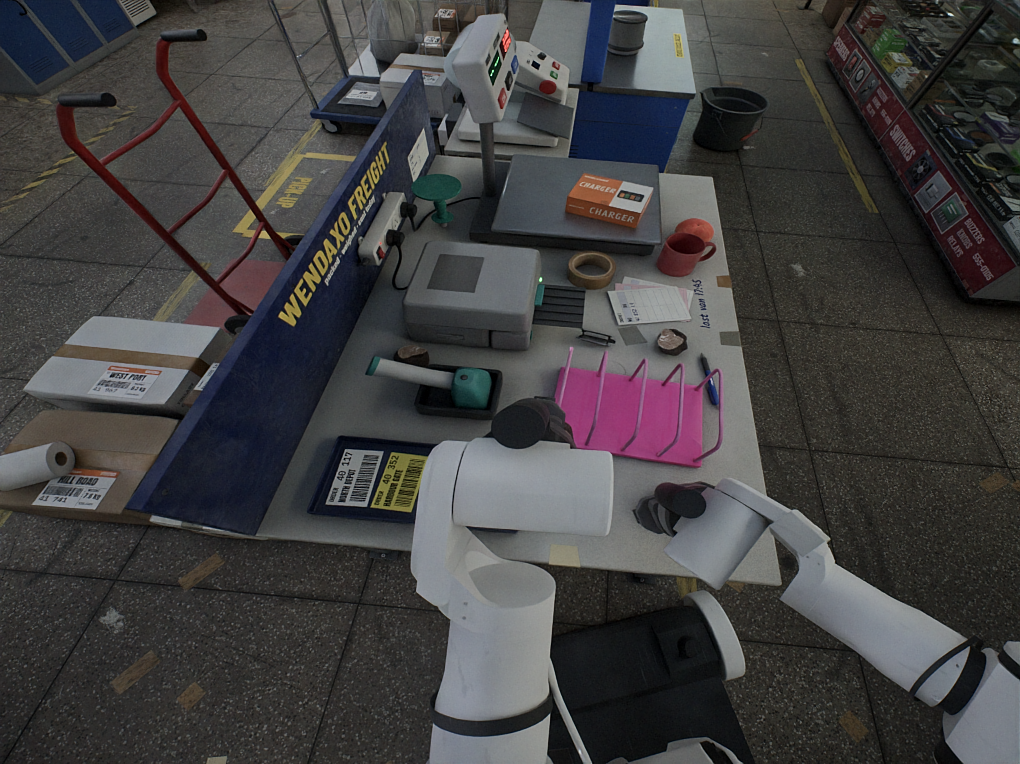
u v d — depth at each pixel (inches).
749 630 52.32
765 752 46.06
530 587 13.80
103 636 49.64
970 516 61.13
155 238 86.72
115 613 50.91
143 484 21.53
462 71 33.63
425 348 39.67
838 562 57.04
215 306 77.18
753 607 53.72
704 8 171.49
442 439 34.72
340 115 104.77
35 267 81.16
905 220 99.02
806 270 88.42
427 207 51.13
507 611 12.74
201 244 86.23
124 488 48.79
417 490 32.16
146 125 109.65
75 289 78.51
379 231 40.16
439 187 44.39
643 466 34.06
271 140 107.91
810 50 151.87
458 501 13.17
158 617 50.87
